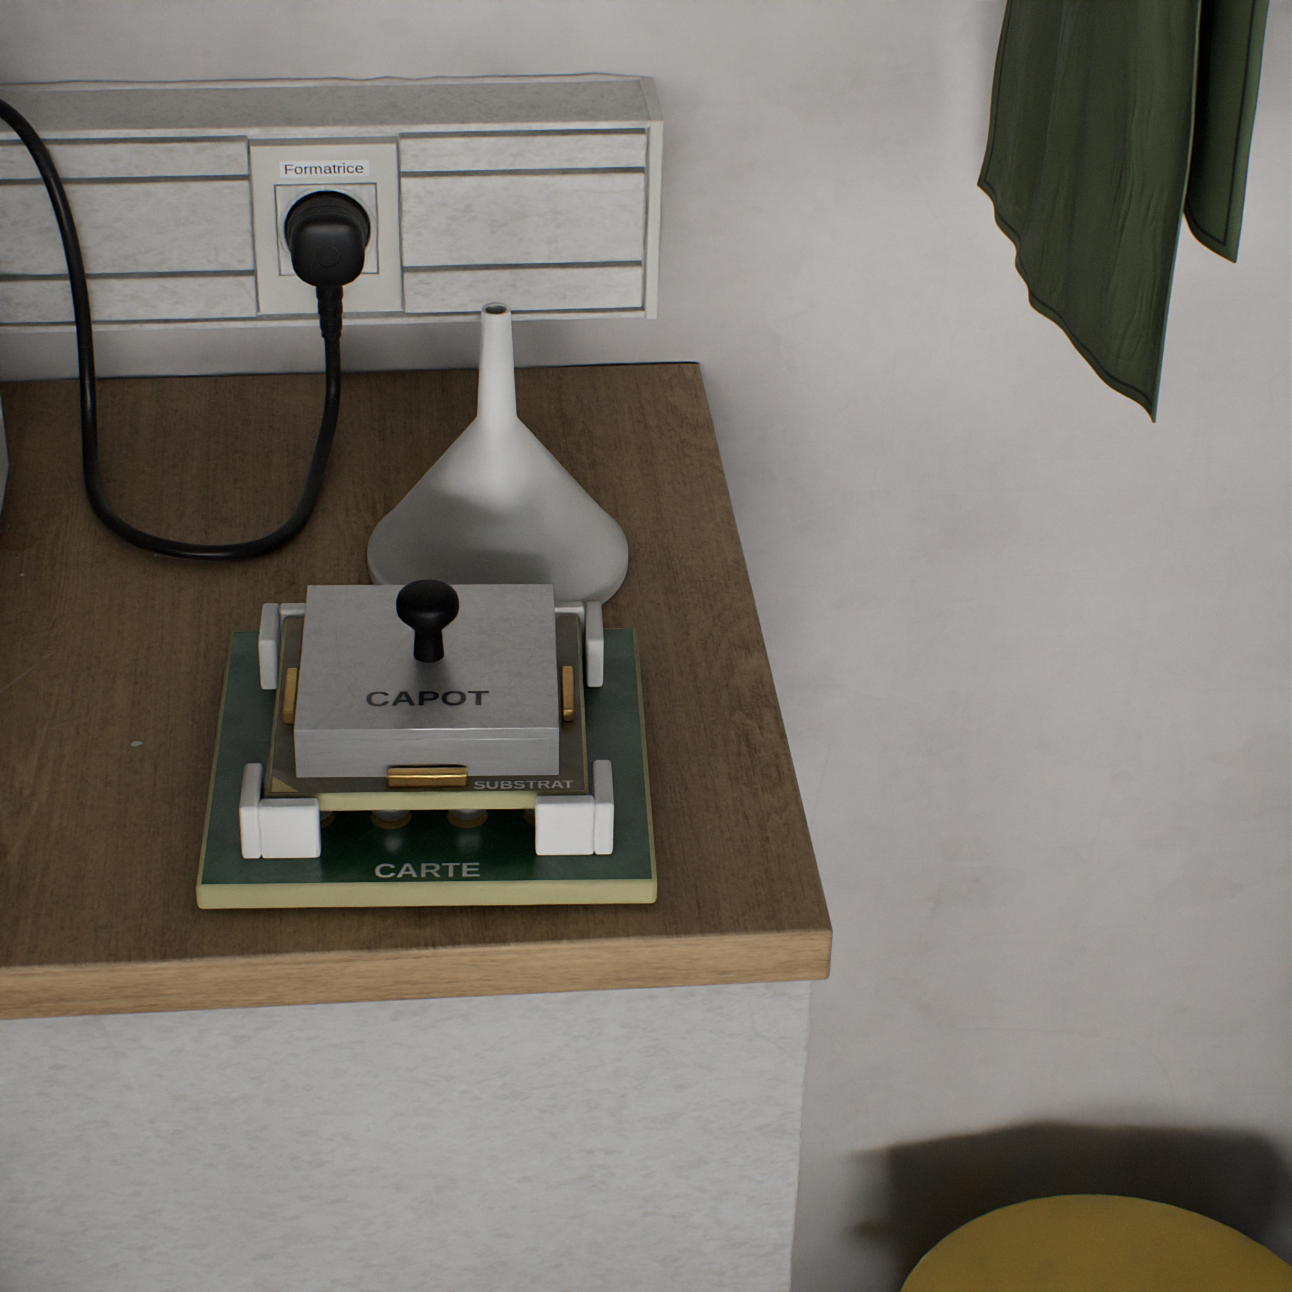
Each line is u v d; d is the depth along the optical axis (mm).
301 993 1053
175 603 1232
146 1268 1153
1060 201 1180
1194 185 1101
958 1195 1774
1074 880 1639
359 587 1138
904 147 1369
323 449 1322
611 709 1151
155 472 1321
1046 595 1525
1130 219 1100
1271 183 1400
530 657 1101
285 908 1065
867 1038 1692
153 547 1256
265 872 1060
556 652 1143
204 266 1312
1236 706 1580
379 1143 1127
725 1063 1122
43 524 1282
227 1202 1137
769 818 1117
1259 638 1555
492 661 1098
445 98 1310
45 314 1318
